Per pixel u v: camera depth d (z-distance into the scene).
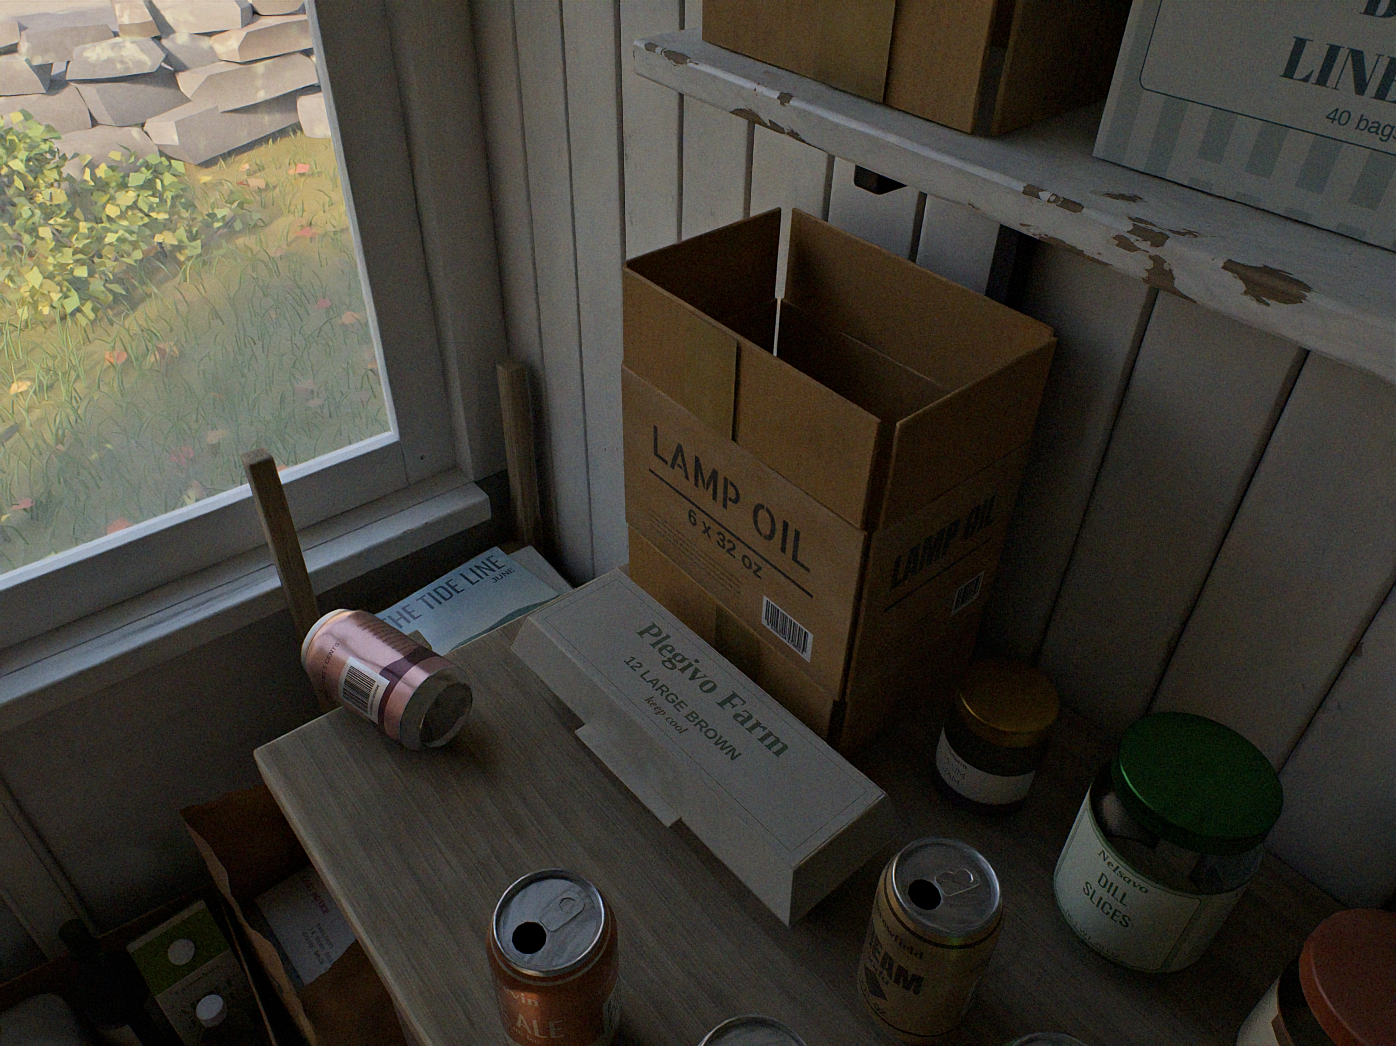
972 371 0.689
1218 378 0.591
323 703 1.341
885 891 0.535
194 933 1.296
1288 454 0.576
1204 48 0.394
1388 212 0.372
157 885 1.434
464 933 0.631
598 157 0.993
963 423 0.592
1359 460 0.547
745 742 0.659
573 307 1.148
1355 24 0.355
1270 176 0.396
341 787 0.712
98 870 1.355
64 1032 1.237
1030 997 0.608
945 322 0.691
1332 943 0.509
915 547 0.632
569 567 1.448
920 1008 0.550
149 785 1.338
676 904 0.649
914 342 0.720
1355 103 0.365
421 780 0.718
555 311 1.185
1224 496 0.616
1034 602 0.772
